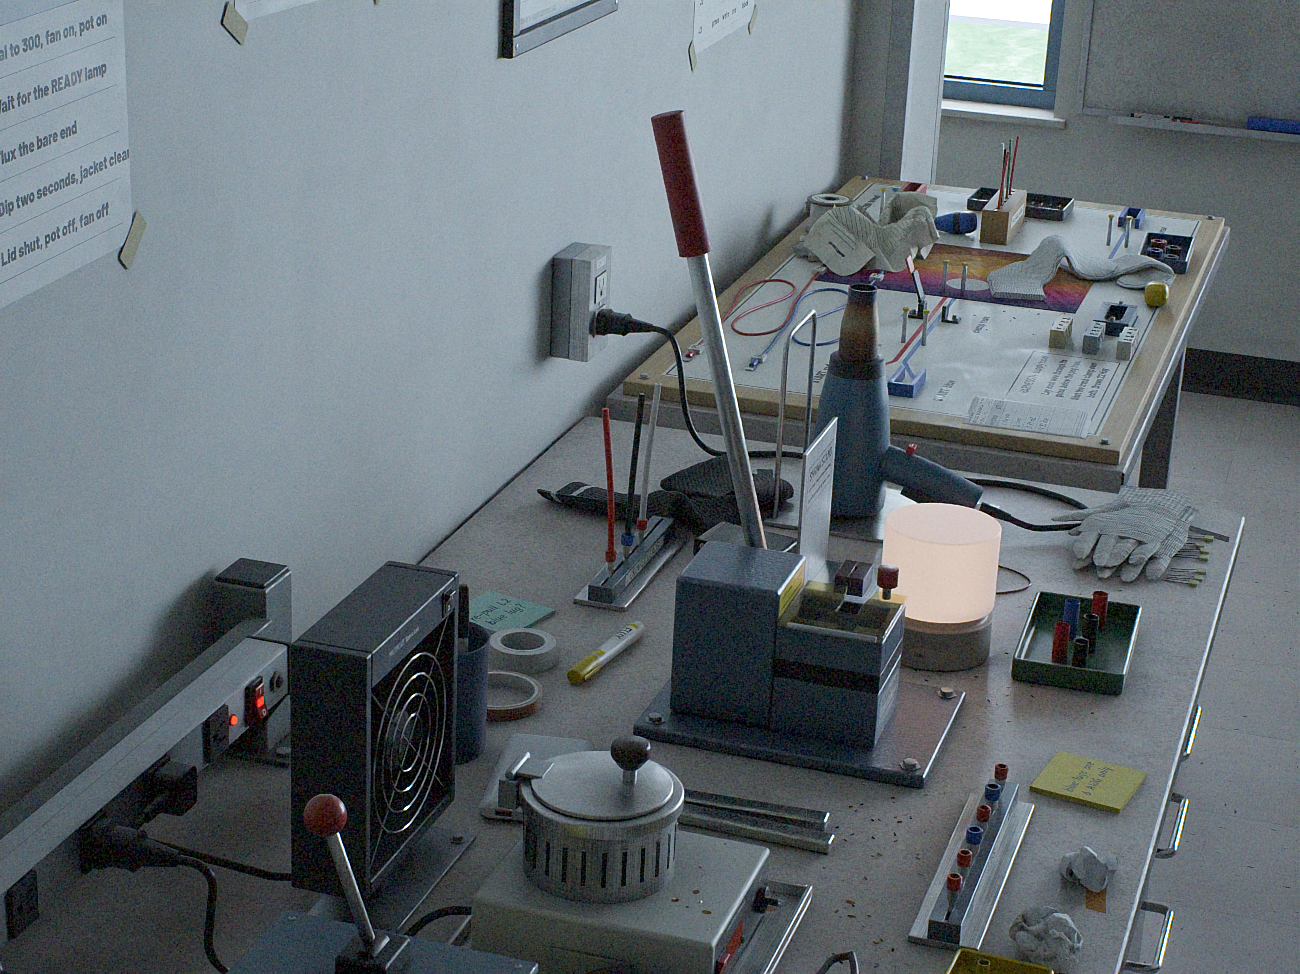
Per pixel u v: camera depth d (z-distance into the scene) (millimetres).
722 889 1738
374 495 2313
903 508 2280
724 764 2051
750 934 1774
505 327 2589
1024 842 1947
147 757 1730
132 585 1879
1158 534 2539
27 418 1696
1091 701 2199
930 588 2216
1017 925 1786
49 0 1643
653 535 2469
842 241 3425
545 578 2409
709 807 1964
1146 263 3432
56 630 1778
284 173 2027
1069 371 3036
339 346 2185
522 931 1709
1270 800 3823
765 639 2062
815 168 3829
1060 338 3120
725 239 3381
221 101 1902
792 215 3731
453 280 2426
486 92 2437
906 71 3953
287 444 2110
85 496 1789
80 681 1823
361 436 2263
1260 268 5631
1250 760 3952
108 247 1766
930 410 2869
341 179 2136
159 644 1936
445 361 2438
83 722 1837
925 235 3447
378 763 1794
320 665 1702
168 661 1955
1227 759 3951
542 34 2530
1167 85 5552
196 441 1946
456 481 2517
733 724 2095
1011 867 1904
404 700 1817
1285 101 5485
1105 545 2511
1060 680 2219
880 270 3415
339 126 2116
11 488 1690
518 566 2435
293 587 2166
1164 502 2610
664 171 2072
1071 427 2831
